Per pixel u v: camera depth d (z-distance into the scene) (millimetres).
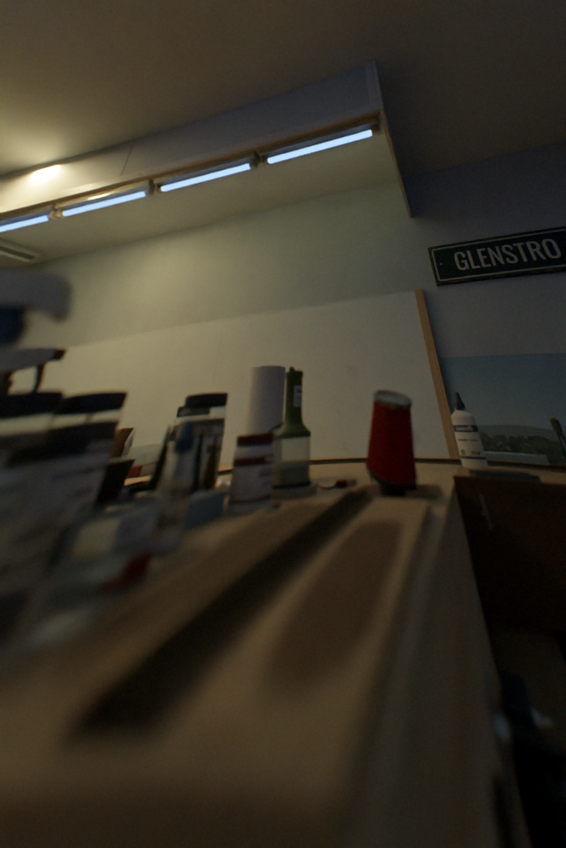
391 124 1559
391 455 579
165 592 274
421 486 681
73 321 2182
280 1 1096
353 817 139
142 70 1287
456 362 1357
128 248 2379
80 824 146
